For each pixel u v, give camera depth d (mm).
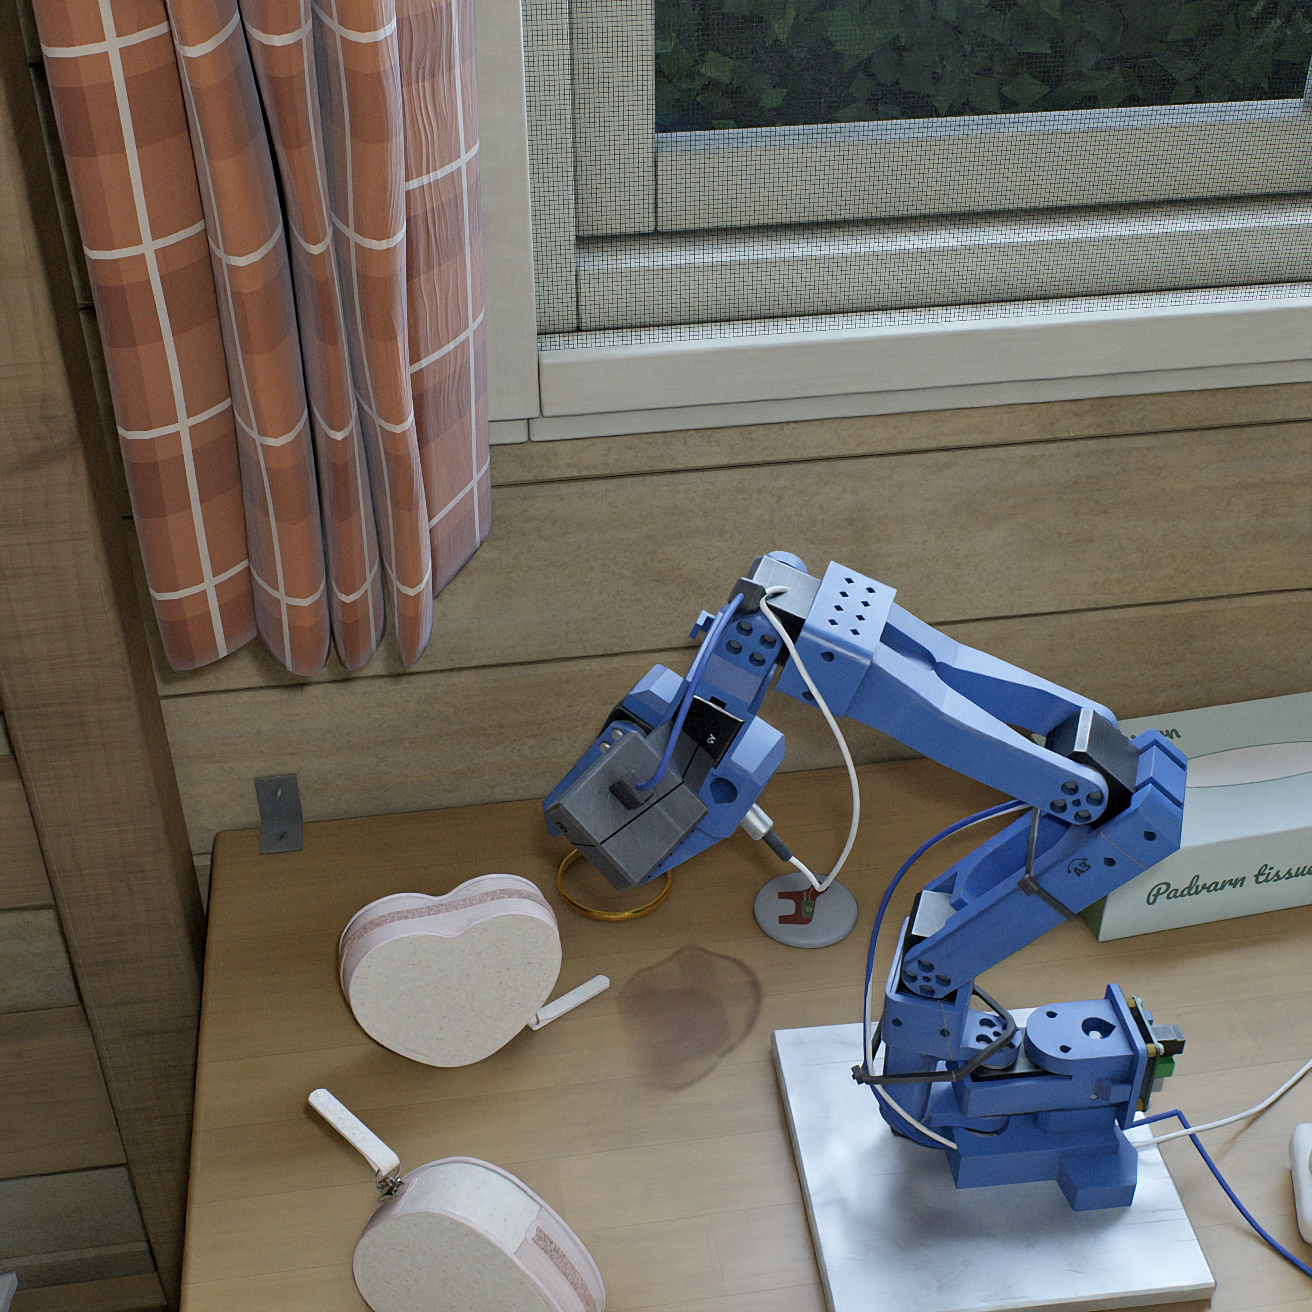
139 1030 995
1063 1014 774
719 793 710
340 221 646
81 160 616
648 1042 876
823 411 897
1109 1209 776
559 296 868
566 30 796
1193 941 933
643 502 939
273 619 727
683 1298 755
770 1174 809
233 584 738
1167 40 804
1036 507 981
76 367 792
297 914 954
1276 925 942
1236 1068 860
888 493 960
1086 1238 764
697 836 729
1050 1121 779
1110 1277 748
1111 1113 781
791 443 933
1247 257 916
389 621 957
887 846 997
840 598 662
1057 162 829
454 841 1003
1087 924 943
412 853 995
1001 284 903
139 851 921
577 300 874
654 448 922
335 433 668
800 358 856
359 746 1002
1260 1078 854
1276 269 923
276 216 640
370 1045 876
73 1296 1168
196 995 988
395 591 728
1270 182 929
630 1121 835
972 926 697
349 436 674
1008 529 987
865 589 671
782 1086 839
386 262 639
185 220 650
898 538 978
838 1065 847
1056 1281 746
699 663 607
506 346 828
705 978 913
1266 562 1029
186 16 572
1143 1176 791
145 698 895
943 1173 793
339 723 990
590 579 962
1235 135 910
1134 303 879
